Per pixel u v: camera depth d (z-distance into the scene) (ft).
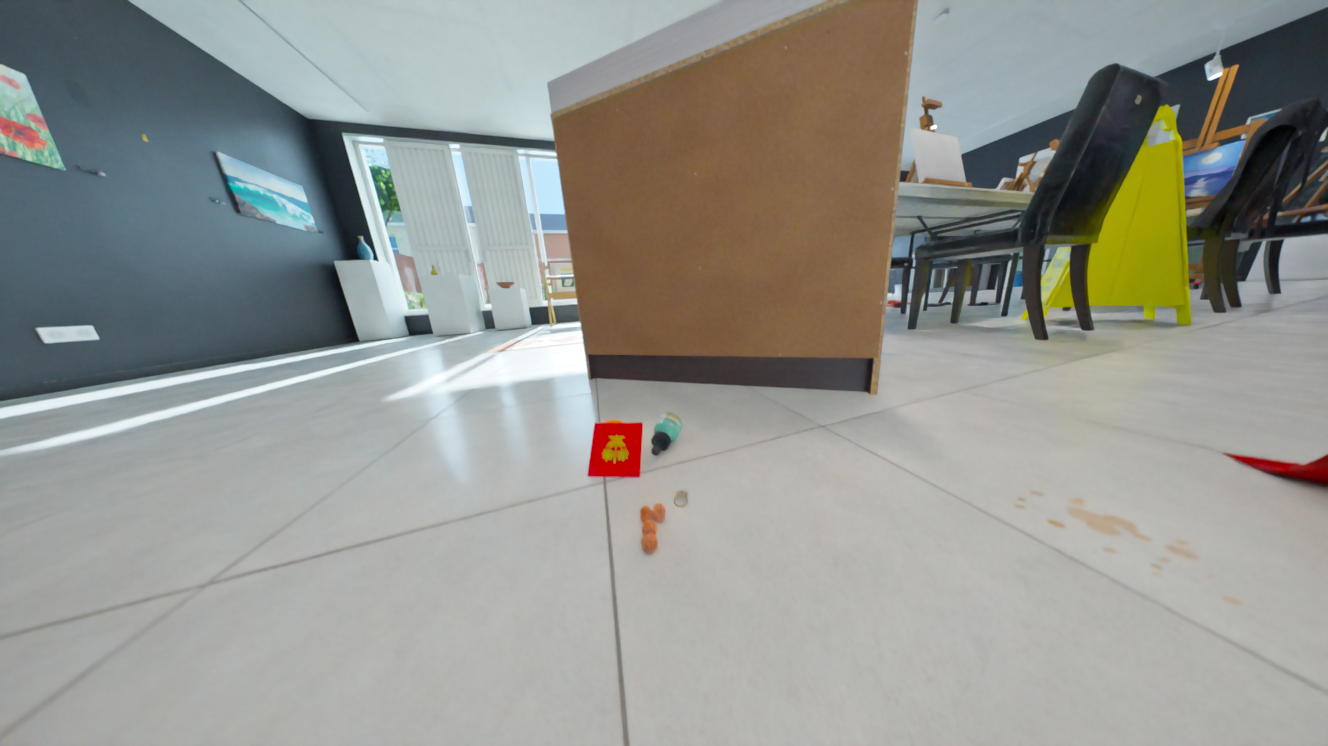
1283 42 9.042
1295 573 0.761
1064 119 13.194
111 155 5.671
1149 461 1.233
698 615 0.762
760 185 2.123
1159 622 0.678
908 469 1.293
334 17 6.816
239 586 0.943
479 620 0.787
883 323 2.044
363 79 8.635
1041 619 0.700
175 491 1.533
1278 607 0.691
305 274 9.276
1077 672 0.603
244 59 7.721
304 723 0.609
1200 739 0.508
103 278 5.386
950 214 5.793
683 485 1.292
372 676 0.681
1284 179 4.073
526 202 12.844
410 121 10.645
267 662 0.724
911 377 2.519
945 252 4.316
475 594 0.860
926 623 0.708
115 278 5.523
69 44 5.352
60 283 4.939
